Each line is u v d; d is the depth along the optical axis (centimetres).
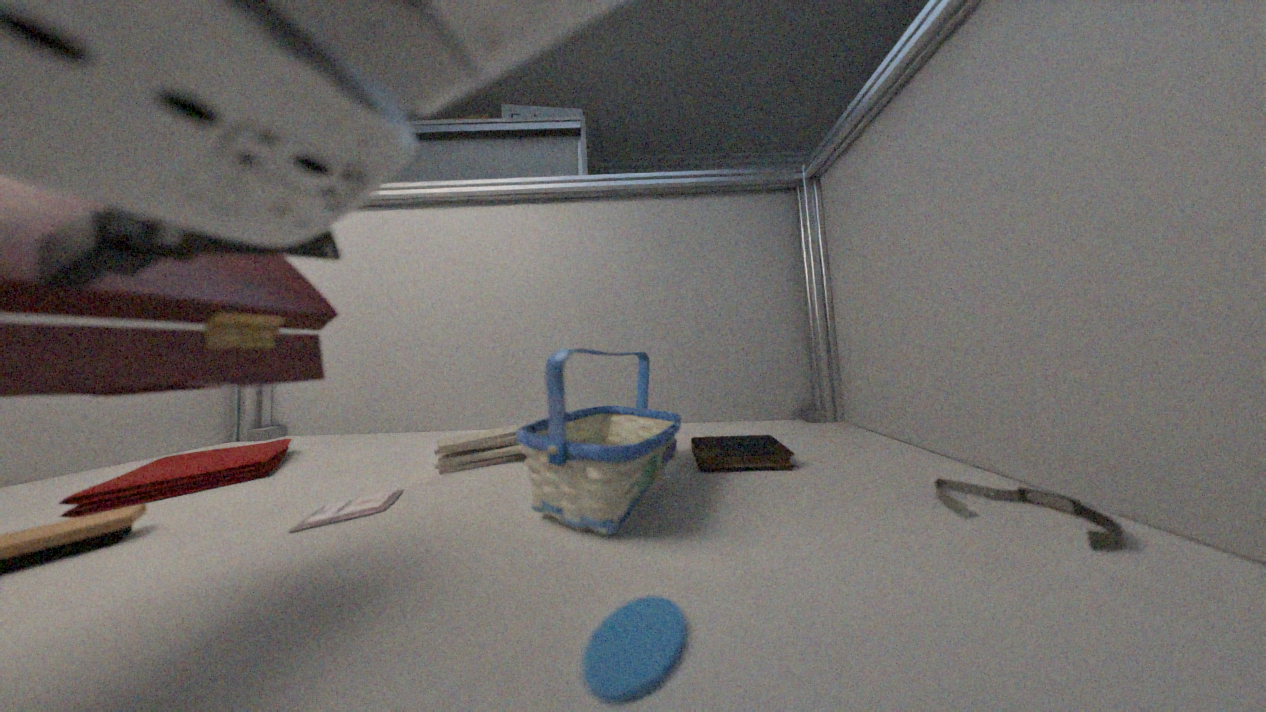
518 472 36.4
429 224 63.8
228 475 35.5
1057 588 16.3
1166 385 20.5
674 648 13.2
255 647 14.5
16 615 17.0
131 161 7.2
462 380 61.6
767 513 25.0
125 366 12.5
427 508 28.0
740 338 61.4
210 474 34.5
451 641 14.4
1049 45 25.2
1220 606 14.9
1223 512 18.7
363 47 6.1
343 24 5.7
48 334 11.1
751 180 59.6
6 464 37.8
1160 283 20.5
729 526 23.3
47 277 9.7
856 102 43.7
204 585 18.8
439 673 13.0
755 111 112.7
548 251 63.1
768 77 99.1
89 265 9.7
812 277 58.4
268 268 17.9
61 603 17.7
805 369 60.8
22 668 13.8
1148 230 20.8
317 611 16.5
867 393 49.7
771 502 26.9
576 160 85.3
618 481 21.0
